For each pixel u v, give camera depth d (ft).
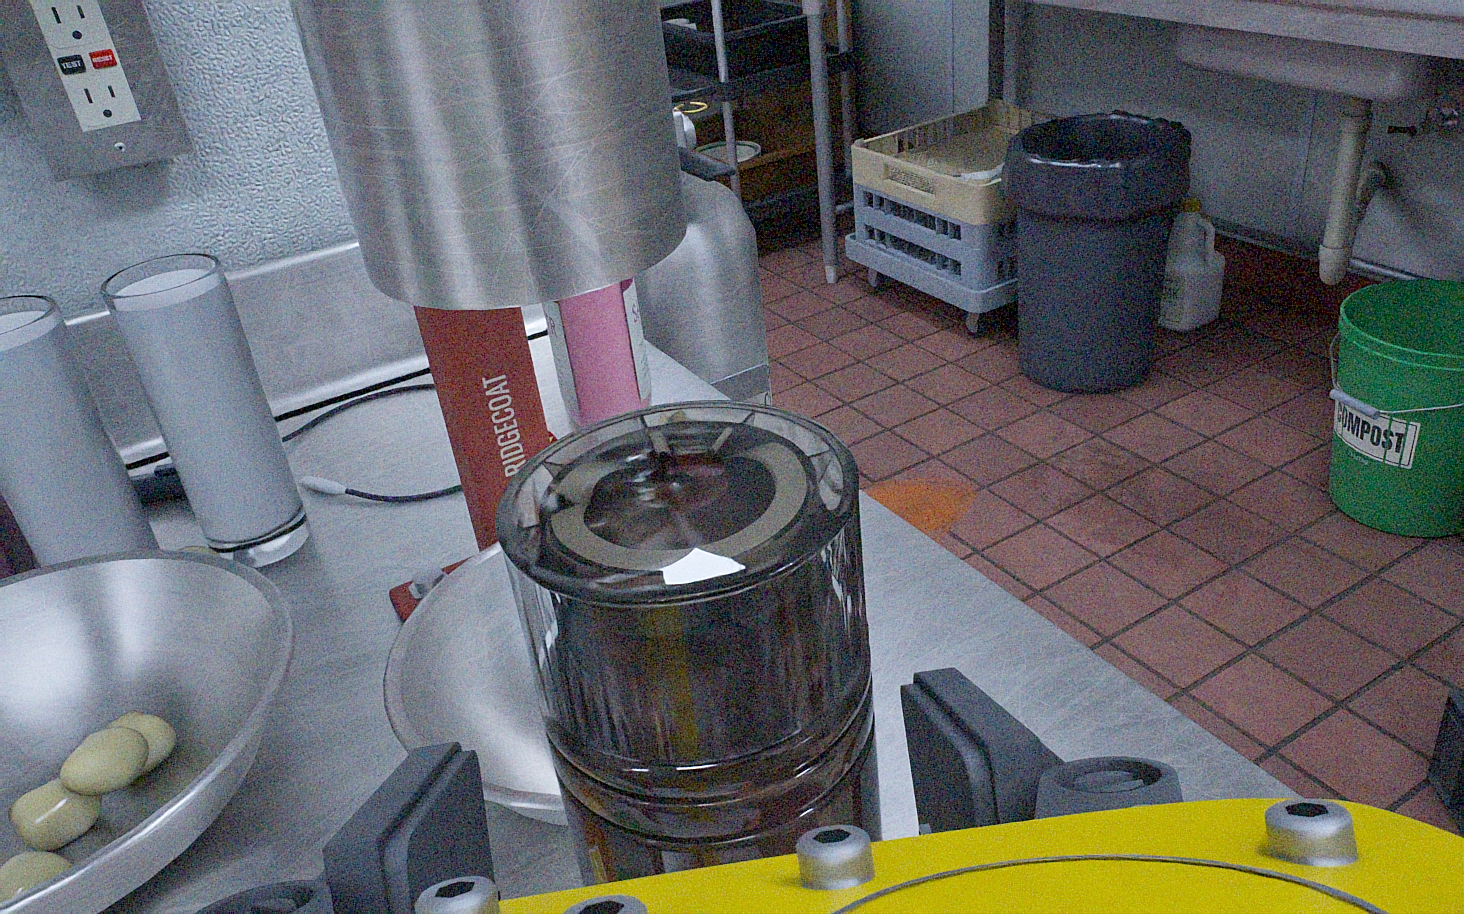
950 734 0.401
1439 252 8.150
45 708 1.852
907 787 1.615
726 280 3.417
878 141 9.904
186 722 1.827
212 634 1.859
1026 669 1.793
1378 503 6.650
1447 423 6.203
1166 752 1.625
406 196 1.191
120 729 1.693
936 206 9.004
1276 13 5.880
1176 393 8.313
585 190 1.202
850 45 12.808
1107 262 7.864
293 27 2.612
